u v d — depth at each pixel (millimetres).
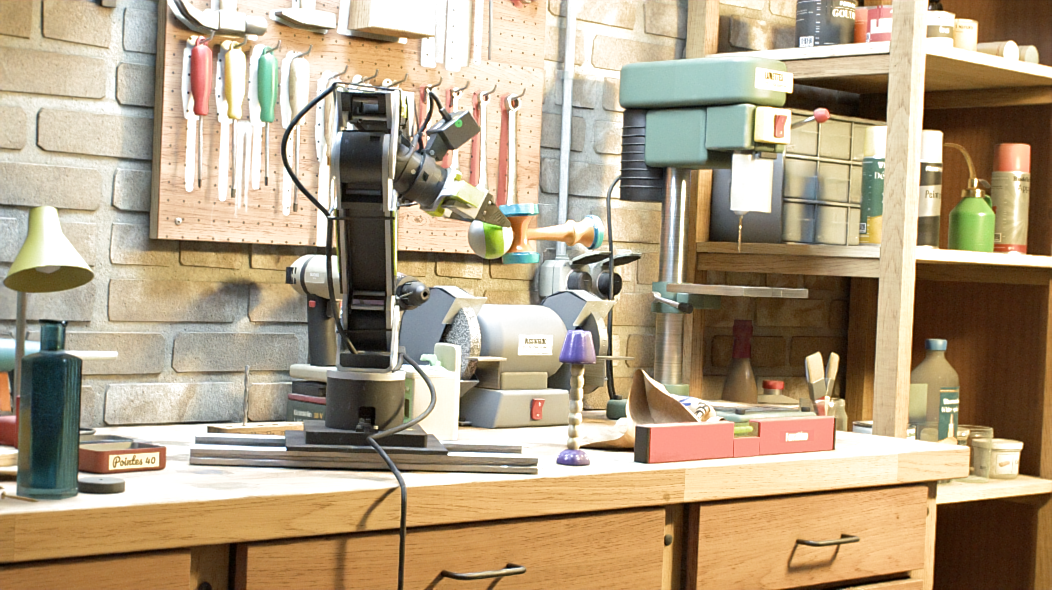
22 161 2351
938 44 2999
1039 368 3309
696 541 2311
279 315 2638
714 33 3172
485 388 2719
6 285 2083
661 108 2911
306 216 2610
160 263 2497
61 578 1690
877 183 2946
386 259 2076
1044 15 3314
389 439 2083
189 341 2534
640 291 3166
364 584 1938
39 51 2356
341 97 1960
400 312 2794
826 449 2542
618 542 2207
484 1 2826
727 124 2793
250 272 2603
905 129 2842
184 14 2437
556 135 3004
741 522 2365
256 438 2190
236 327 2591
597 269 3009
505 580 2080
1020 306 3340
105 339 2442
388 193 1993
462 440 2467
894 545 2603
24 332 2157
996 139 3384
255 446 2191
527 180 2906
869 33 2977
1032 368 3320
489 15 2797
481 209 2252
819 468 2458
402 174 2252
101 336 2438
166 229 2451
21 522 1648
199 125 2450
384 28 2602
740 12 3316
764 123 2763
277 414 2642
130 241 2463
